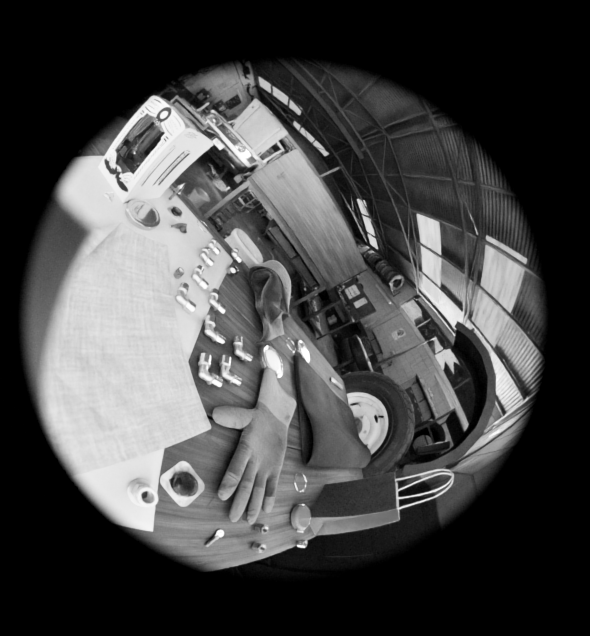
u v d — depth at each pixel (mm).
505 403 1634
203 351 236
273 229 1814
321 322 5614
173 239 269
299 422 353
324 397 495
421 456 1806
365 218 7368
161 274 218
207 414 191
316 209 1601
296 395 400
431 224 3140
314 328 3995
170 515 78
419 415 3189
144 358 152
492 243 1524
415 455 797
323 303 7702
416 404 3411
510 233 1067
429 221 3148
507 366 1674
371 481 246
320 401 456
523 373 1226
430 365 3783
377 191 4888
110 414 94
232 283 390
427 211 3024
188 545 64
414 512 293
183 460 130
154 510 71
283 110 4821
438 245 3251
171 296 222
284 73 2101
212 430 183
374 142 3135
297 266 2088
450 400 2887
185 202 349
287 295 416
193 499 107
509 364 1613
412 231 3983
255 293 439
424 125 1361
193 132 147
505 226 1113
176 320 215
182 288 231
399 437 697
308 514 189
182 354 201
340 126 2424
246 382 282
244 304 395
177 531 70
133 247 183
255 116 2455
